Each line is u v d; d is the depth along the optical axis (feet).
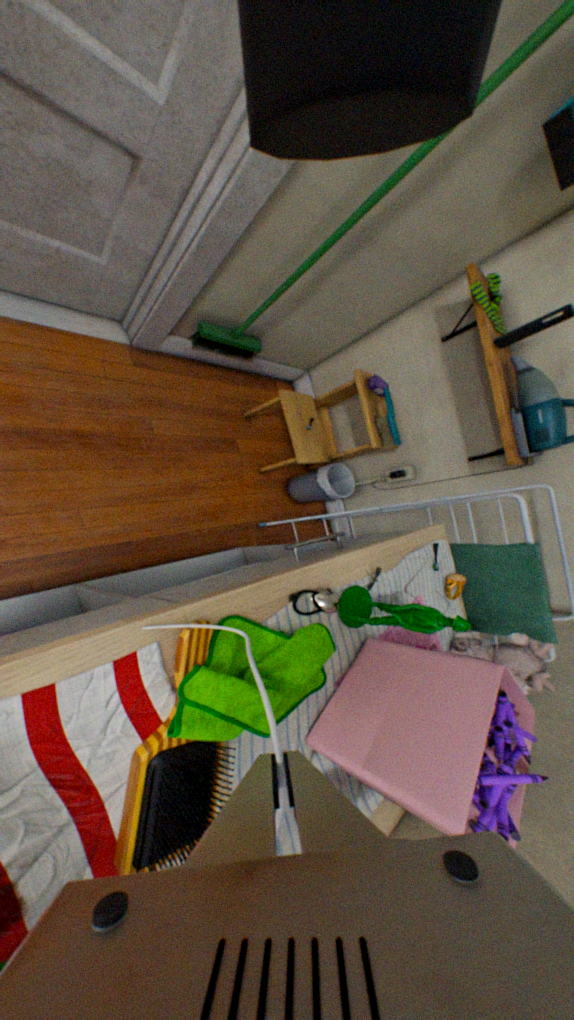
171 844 0.780
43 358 3.258
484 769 0.936
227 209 2.380
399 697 1.240
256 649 1.172
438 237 3.027
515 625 2.610
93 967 0.166
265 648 1.193
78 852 0.782
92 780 0.816
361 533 5.528
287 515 5.222
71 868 0.770
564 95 2.047
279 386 5.438
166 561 3.844
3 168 2.148
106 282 3.178
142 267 3.071
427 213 2.749
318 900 0.193
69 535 3.232
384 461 4.879
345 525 5.685
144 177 2.310
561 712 2.211
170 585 3.642
